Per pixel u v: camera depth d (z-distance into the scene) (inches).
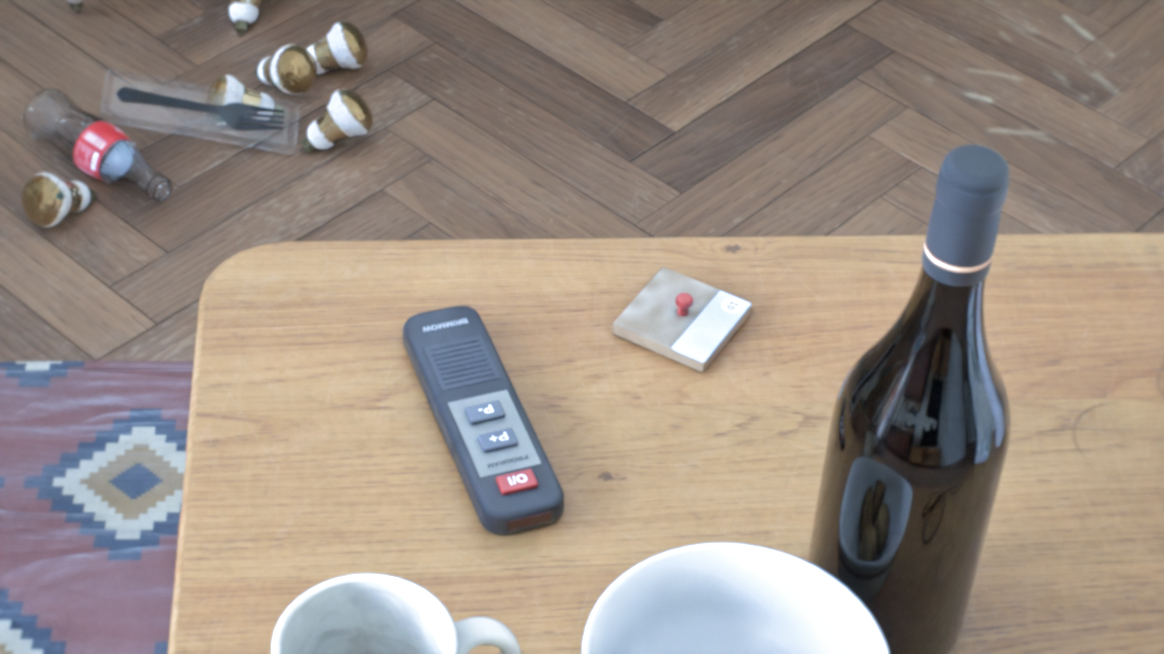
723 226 82.04
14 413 73.07
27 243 79.65
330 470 46.53
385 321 49.98
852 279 51.74
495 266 51.52
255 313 49.98
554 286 51.10
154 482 71.05
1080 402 49.04
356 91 87.15
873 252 52.48
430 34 90.18
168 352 75.85
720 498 46.43
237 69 87.85
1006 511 46.52
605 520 45.83
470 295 50.75
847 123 87.02
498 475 45.72
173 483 71.06
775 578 42.02
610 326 50.18
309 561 44.67
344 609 39.65
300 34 89.77
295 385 48.35
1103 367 49.90
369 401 48.08
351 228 81.05
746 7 92.57
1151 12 93.63
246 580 44.23
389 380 48.59
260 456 46.74
